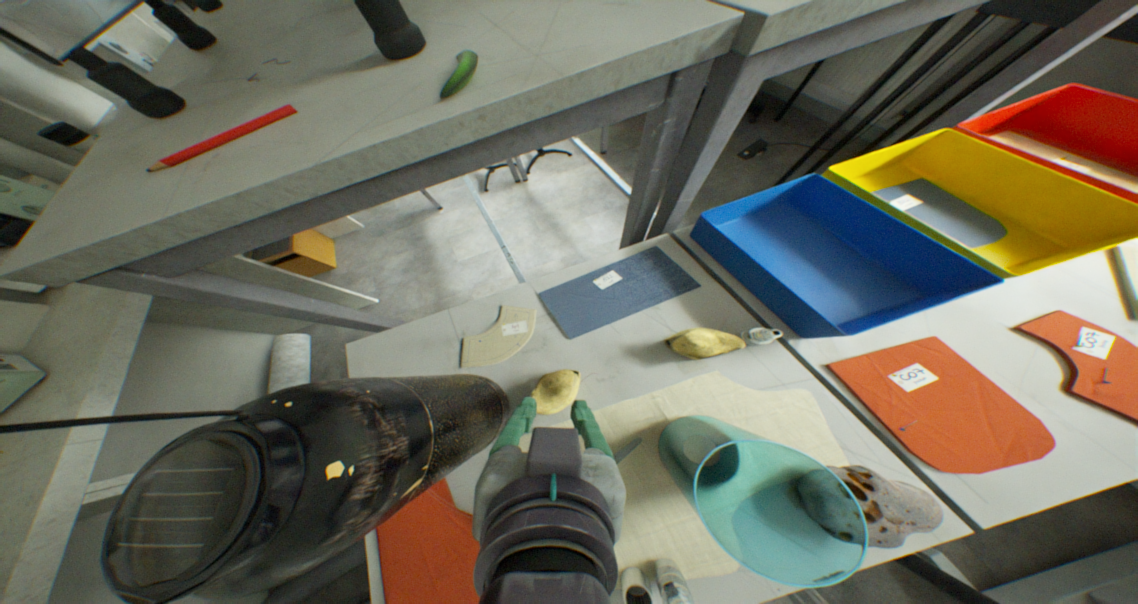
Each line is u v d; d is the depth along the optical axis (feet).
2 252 1.839
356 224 5.283
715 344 0.955
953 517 0.750
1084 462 0.756
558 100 0.627
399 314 4.300
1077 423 0.794
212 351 3.584
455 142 0.643
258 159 0.640
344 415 0.418
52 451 1.356
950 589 1.807
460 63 0.603
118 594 0.295
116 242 0.608
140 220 0.600
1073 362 0.848
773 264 1.165
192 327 3.530
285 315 1.132
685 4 0.639
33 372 1.553
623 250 1.338
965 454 0.793
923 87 3.408
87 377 1.550
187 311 3.204
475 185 5.461
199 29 1.195
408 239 5.062
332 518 0.351
